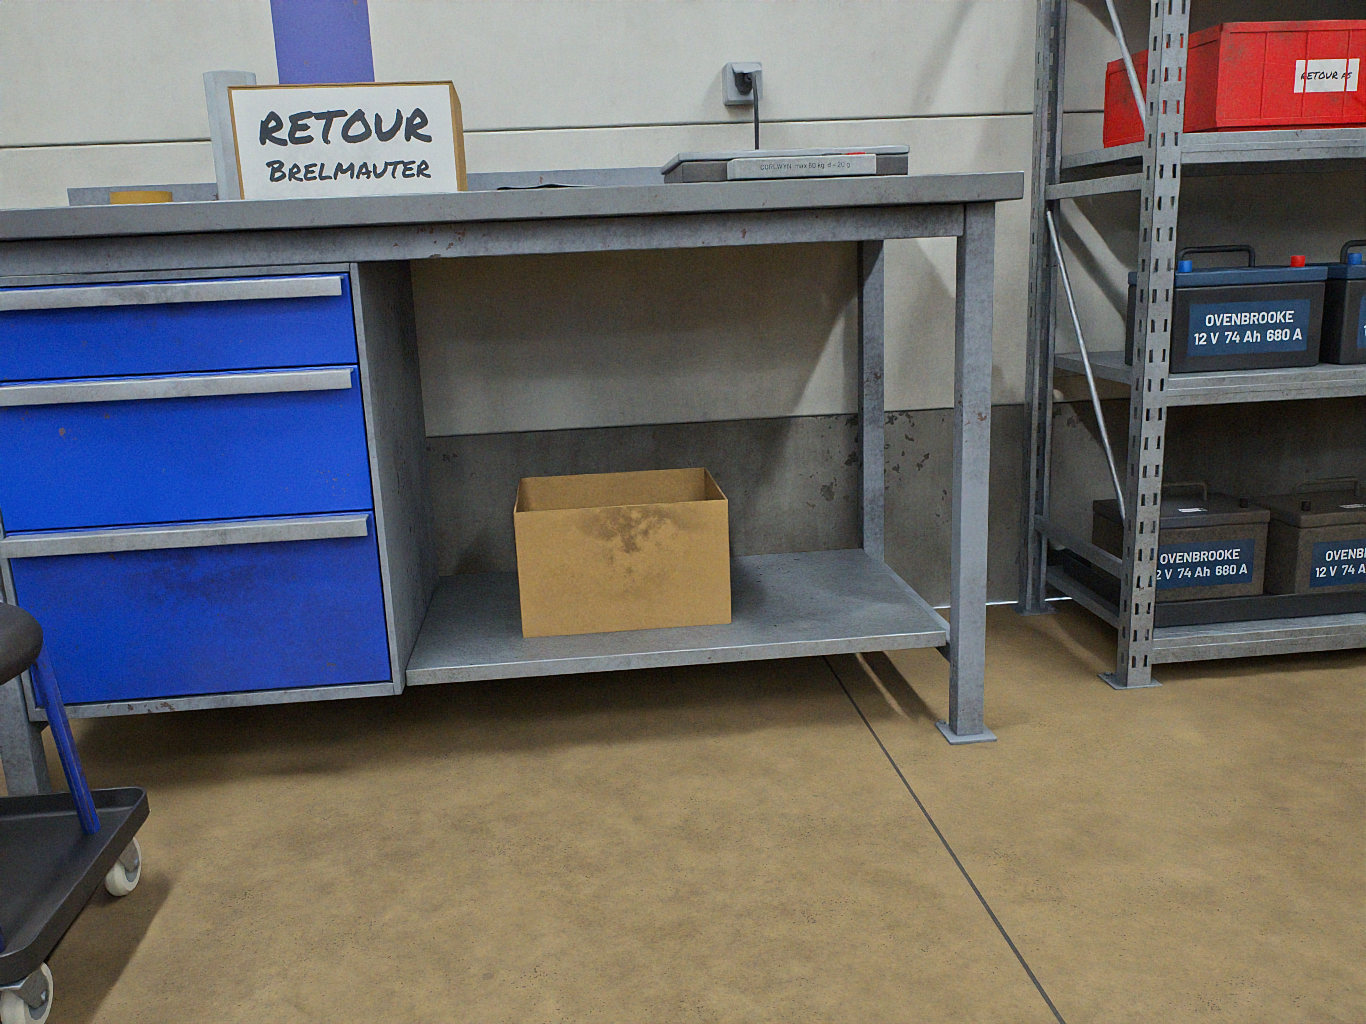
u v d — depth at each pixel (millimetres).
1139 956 1297
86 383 1589
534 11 2179
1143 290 1906
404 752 1916
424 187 1791
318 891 1503
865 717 1980
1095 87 2317
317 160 1761
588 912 1430
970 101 2299
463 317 2296
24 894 1308
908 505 2483
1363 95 1874
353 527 1671
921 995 1246
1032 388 2388
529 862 1553
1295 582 2183
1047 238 2356
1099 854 1513
